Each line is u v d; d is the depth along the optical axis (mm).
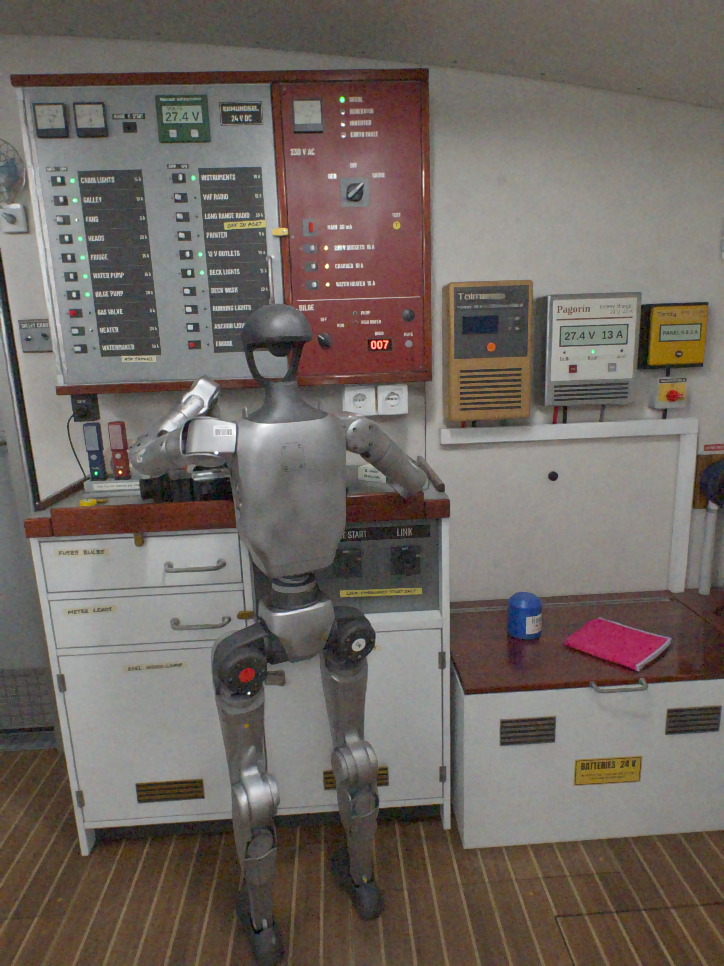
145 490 1427
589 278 1757
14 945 1355
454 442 1808
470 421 1830
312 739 1550
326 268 1547
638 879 1464
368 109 1472
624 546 1946
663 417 1837
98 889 1489
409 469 1266
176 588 1441
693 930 1336
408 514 1414
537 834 1569
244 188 1495
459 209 1697
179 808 1573
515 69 1592
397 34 1468
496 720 1489
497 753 1510
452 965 1278
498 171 1681
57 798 1797
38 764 1948
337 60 1599
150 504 1378
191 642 1473
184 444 1114
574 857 1532
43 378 1735
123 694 1494
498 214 1705
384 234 1536
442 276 1733
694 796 1570
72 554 1409
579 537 1931
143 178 1478
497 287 1640
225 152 1476
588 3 1273
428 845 1584
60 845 1625
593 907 1397
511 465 1867
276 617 1159
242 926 1364
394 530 1490
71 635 1453
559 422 1845
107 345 1558
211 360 1581
